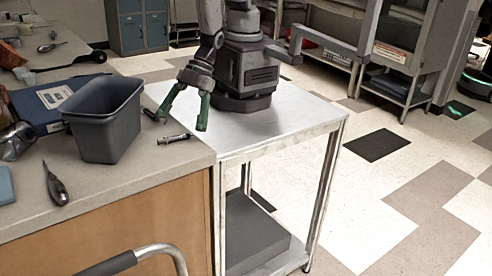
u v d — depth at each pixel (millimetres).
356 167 2555
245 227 1577
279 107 1194
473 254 1971
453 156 2896
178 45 4395
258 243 1510
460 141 3151
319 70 4188
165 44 4102
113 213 742
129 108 781
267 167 2413
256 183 2256
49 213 629
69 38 1479
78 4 3564
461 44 3117
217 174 943
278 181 2302
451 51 3153
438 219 2193
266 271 1520
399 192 2374
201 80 825
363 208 2189
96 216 715
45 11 3380
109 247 781
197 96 1191
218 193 996
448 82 3349
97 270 636
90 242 736
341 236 1967
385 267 1819
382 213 2172
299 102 1248
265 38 1102
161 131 905
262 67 1078
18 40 1313
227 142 973
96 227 728
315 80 3889
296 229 1968
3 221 588
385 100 3688
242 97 1095
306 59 4483
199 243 1002
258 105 1136
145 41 3908
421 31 2722
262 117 1119
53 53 1305
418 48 2797
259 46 1026
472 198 2431
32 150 771
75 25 3659
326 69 4254
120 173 746
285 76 3873
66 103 694
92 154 744
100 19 3812
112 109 859
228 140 982
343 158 2631
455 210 2291
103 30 3904
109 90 832
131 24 3685
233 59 1032
